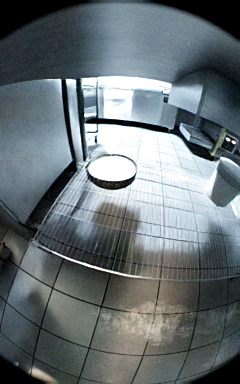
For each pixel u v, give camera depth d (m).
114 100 1.932
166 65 0.177
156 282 0.555
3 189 0.404
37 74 0.193
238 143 1.183
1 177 0.379
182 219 0.852
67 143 0.879
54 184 1.033
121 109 2.064
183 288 0.515
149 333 0.342
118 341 0.310
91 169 0.677
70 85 0.573
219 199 0.586
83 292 0.500
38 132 0.538
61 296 0.463
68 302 0.447
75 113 0.792
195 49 0.057
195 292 0.485
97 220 0.817
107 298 0.490
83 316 0.403
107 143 1.662
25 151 0.493
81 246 0.684
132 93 1.754
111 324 0.385
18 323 0.256
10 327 0.205
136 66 0.239
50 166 0.752
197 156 1.674
